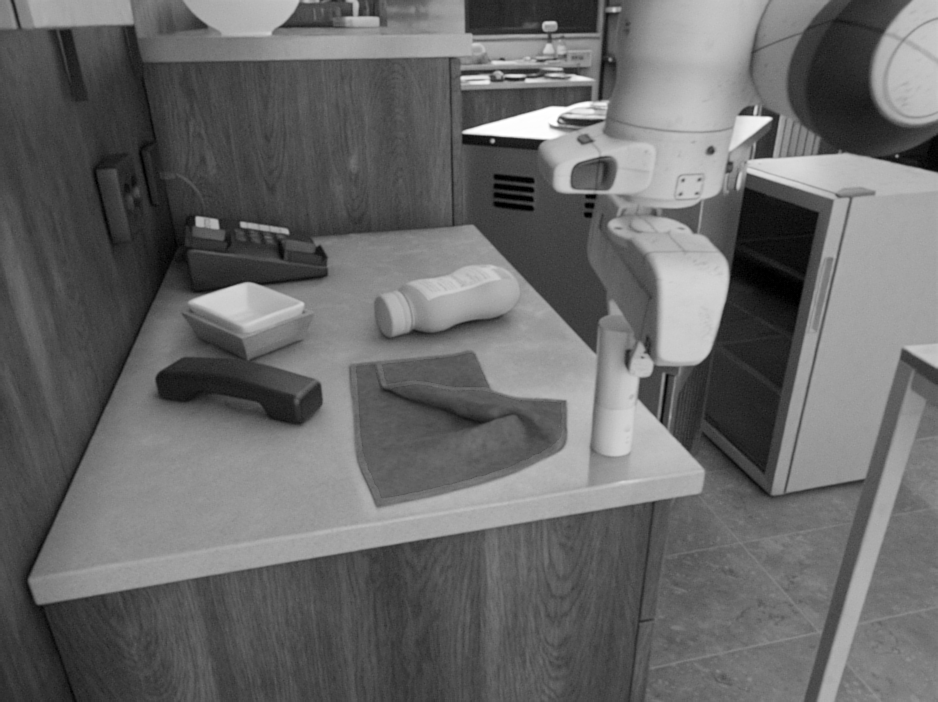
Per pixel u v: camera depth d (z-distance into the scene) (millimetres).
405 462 599
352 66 1144
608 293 607
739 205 1738
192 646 556
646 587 654
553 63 5681
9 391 498
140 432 656
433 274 1052
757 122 1595
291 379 675
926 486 2057
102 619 525
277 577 547
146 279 952
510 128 1558
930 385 729
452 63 1179
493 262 1101
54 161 645
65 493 580
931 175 1854
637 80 460
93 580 498
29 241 565
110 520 541
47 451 553
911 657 1516
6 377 496
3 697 444
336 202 1228
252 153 1163
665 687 1450
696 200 505
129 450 629
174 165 1143
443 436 613
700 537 1863
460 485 573
